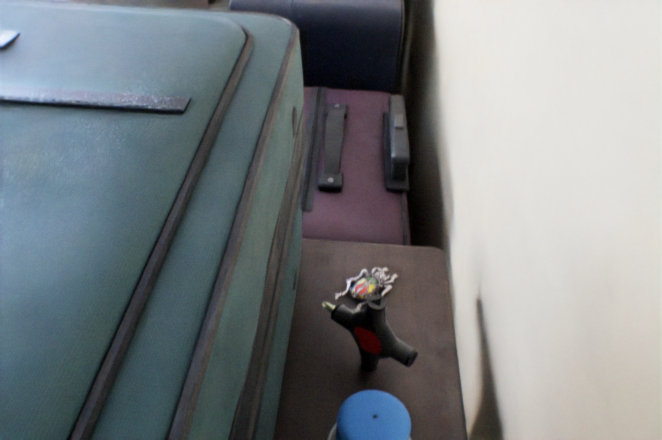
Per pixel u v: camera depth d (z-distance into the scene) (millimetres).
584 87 330
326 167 782
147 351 185
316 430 422
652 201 247
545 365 361
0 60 317
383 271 547
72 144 257
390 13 1003
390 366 467
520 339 415
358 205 746
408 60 1547
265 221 282
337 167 782
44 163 246
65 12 374
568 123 351
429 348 483
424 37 1192
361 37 1013
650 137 252
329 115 862
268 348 290
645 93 260
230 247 227
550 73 391
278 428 422
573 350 319
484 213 553
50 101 280
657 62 251
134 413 168
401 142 784
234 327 222
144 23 366
